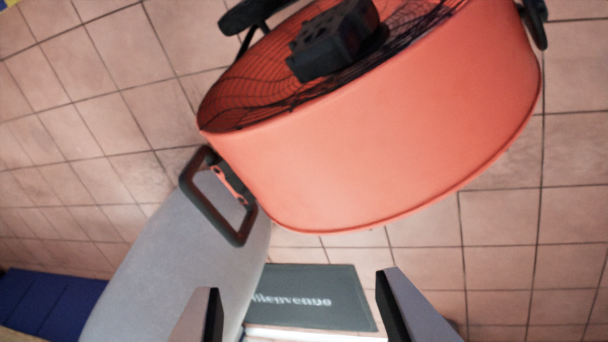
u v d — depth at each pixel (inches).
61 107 72.01
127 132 71.61
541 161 53.90
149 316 50.67
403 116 22.89
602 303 68.36
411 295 3.76
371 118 22.88
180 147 70.55
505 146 25.35
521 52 25.48
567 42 42.78
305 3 48.91
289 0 46.85
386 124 23.08
